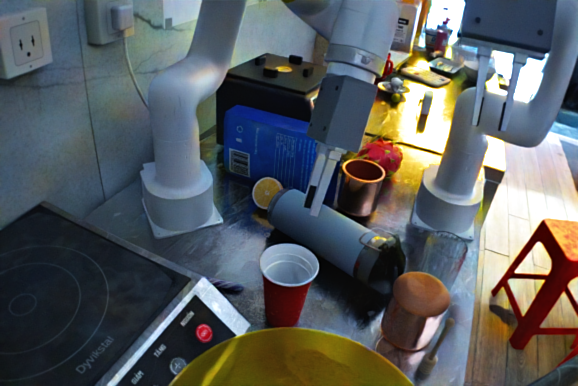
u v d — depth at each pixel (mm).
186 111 652
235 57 1157
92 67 693
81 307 460
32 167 631
